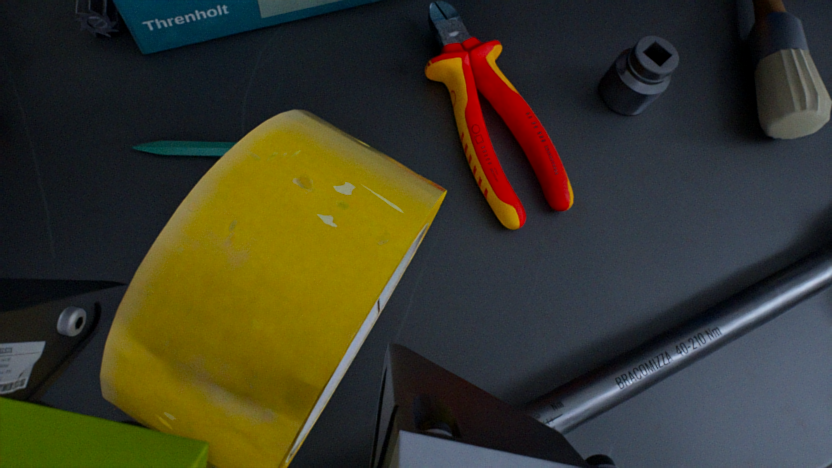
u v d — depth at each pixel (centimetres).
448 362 28.4
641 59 31.7
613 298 30.6
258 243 11.7
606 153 34.0
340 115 33.1
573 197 32.7
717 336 28.0
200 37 33.3
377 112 33.4
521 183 32.7
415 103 33.9
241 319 11.4
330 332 11.3
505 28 36.8
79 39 33.2
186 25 32.0
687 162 34.4
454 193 32.0
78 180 30.0
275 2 32.9
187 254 11.6
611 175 33.5
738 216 33.3
